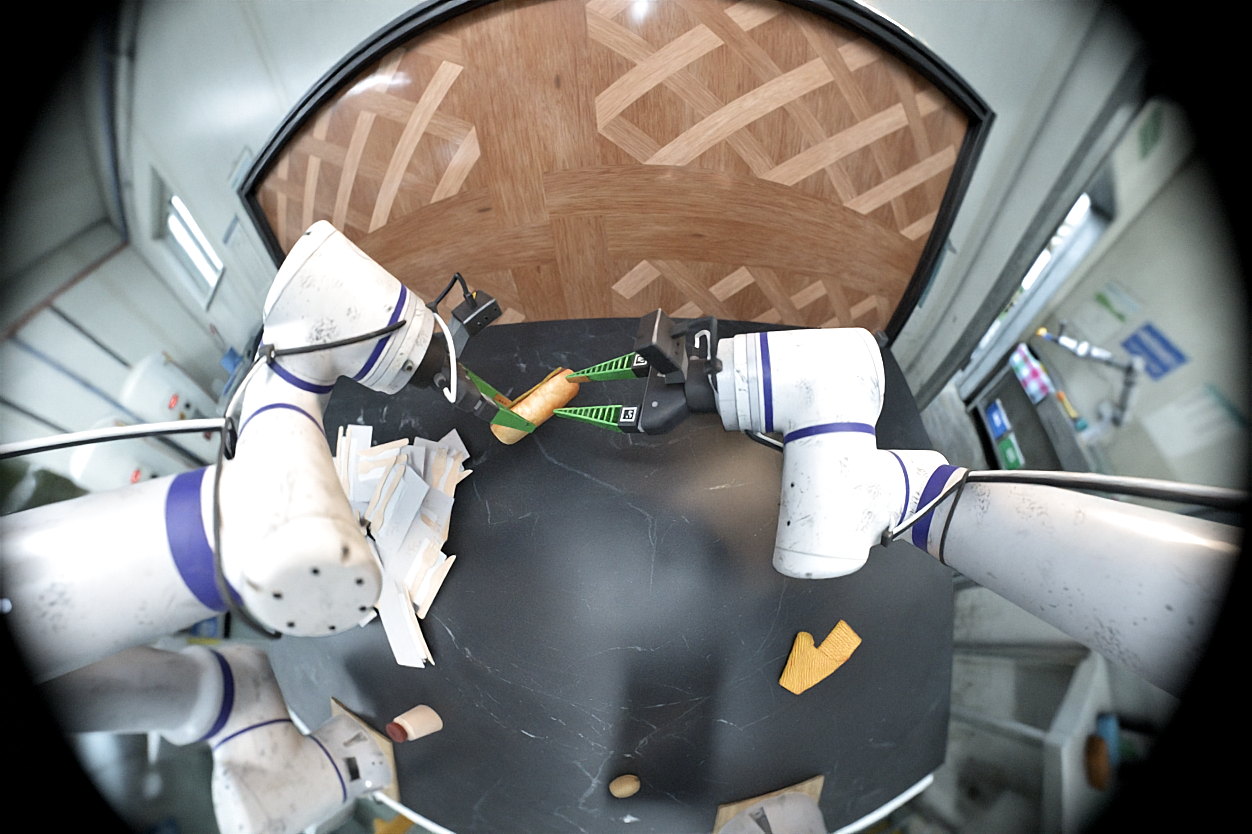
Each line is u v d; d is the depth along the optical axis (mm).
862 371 188
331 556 70
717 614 340
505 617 351
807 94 184
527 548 419
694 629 331
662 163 380
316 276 109
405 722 138
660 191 428
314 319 121
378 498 404
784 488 226
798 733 151
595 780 145
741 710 221
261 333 477
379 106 178
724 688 257
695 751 178
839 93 151
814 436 202
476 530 435
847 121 193
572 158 376
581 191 434
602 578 390
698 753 174
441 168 352
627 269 578
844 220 384
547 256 553
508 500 465
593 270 583
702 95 251
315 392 144
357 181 303
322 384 150
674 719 231
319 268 110
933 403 1214
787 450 232
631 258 555
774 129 274
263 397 90
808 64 128
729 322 665
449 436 527
